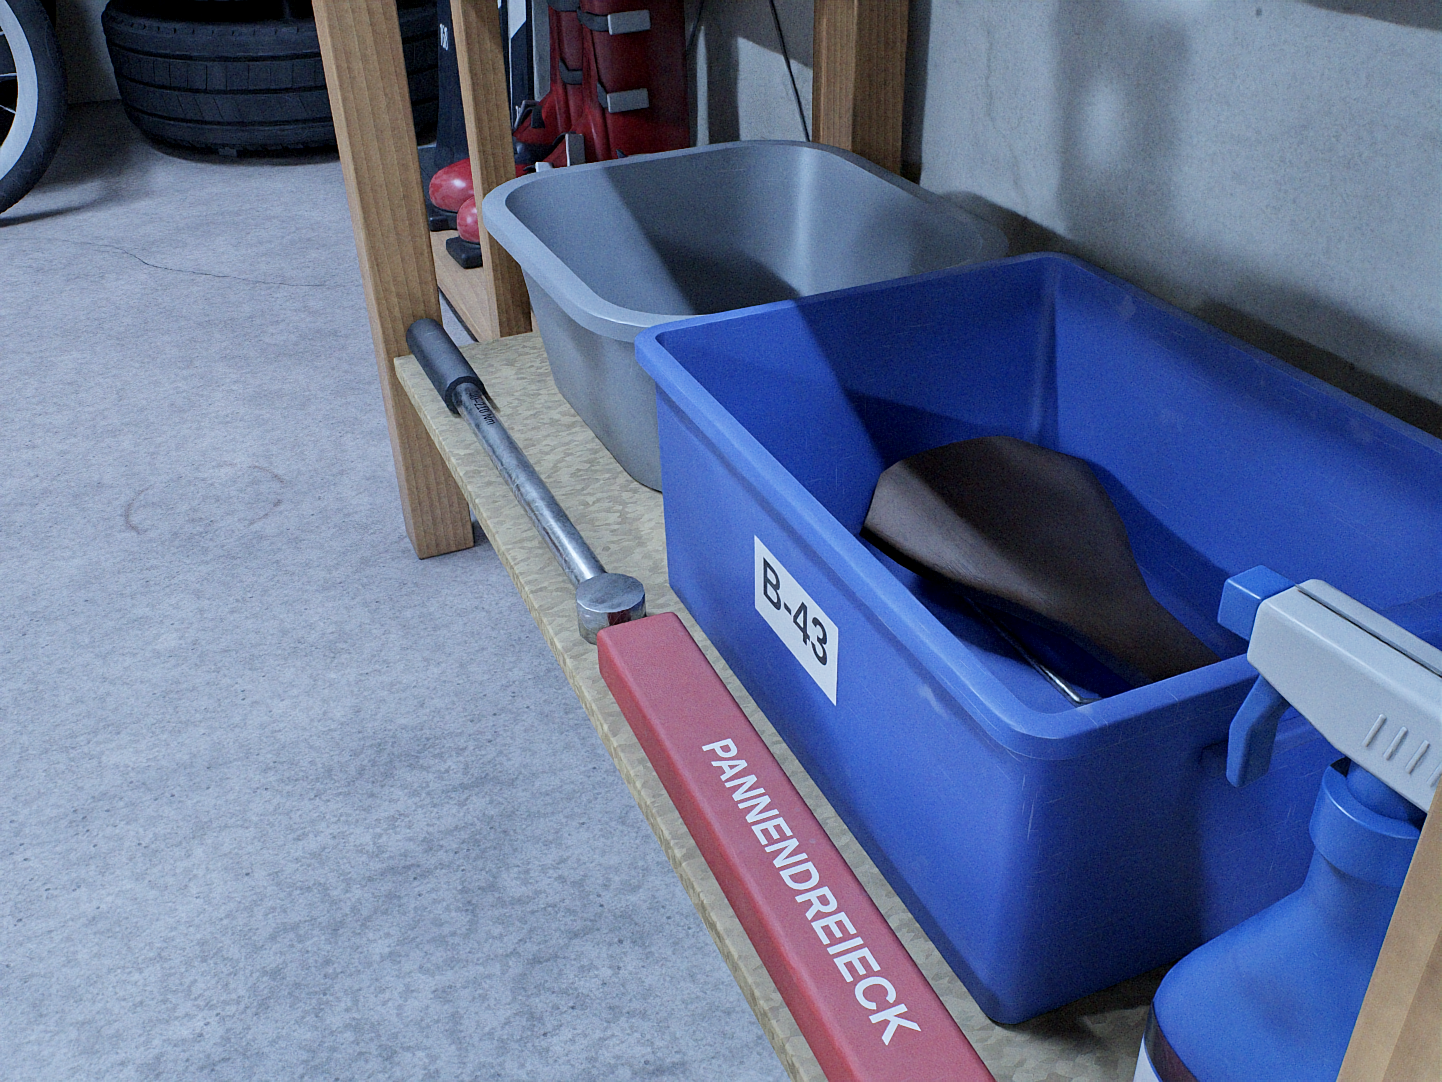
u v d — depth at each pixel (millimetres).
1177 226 979
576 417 1053
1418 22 767
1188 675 489
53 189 2264
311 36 2236
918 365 850
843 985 543
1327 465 686
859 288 814
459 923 890
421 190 1099
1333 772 374
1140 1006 573
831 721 646
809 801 682
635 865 930
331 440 1479
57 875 938
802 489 610
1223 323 959
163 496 1382
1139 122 991
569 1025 820
